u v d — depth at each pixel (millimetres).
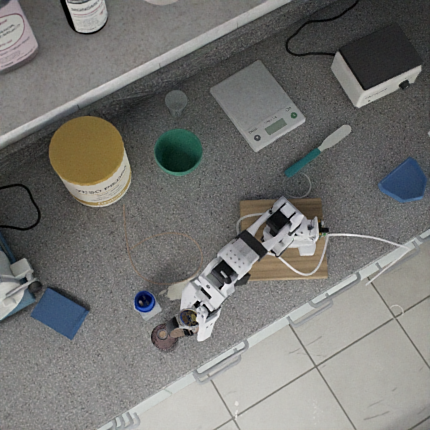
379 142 1439
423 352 2190
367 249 1366
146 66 938
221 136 1441
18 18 840
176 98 1468
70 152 1261
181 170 1411
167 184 1406
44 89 915
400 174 1412
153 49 936
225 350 1303
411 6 1545
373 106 1466
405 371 2171
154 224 1379
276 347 2192
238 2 961
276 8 1463
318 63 1498
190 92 1473
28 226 1376
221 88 1448
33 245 1363
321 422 2121
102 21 928
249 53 1504
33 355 1296
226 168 1418
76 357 1295
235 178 1412
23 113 904
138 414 1997
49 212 1385
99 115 1410
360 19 1533
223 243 1368
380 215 1389
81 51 934
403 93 1476
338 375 2166
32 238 1368
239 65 1495
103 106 1386
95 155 1260
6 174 1410
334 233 1376
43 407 1266
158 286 1339
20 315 1319
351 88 1420
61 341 1304
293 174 1406
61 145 1265
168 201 1395
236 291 1337
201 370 1790
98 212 1386
